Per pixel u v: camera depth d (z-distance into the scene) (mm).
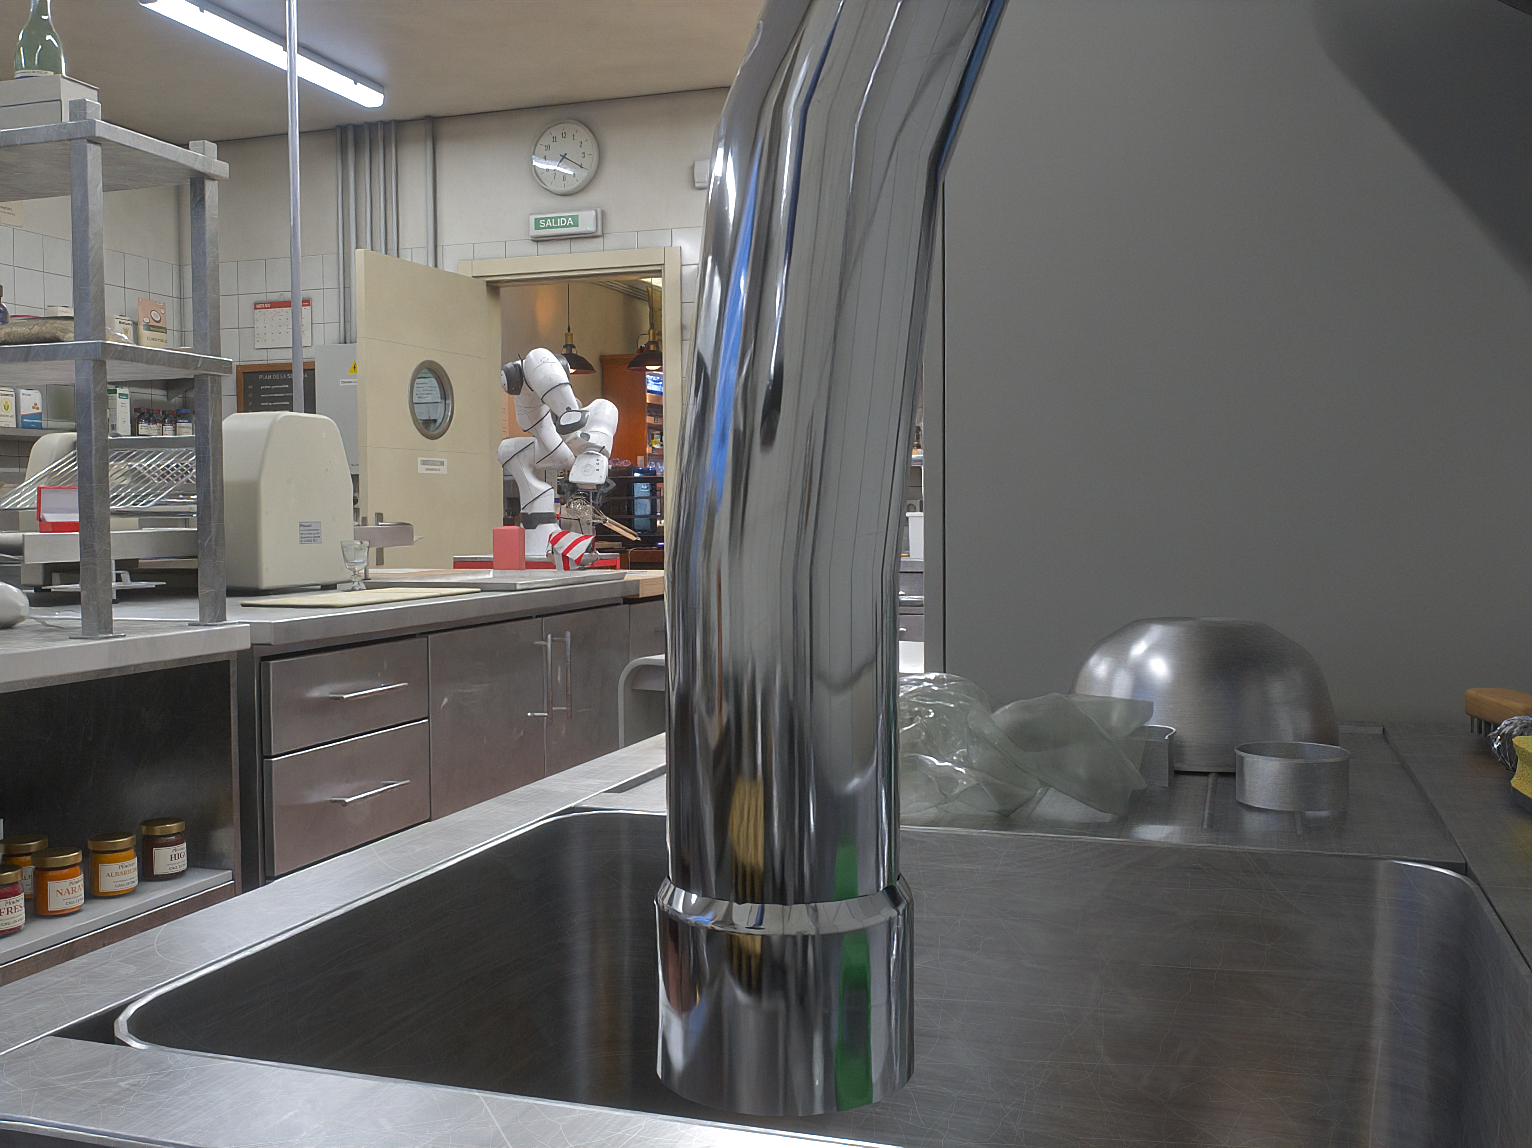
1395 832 782
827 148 131
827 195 131
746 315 133
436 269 5793
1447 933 675
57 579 3239
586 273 5994
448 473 5883
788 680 131
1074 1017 750
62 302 5978
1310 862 713
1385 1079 701
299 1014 593
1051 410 1231
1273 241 1170
